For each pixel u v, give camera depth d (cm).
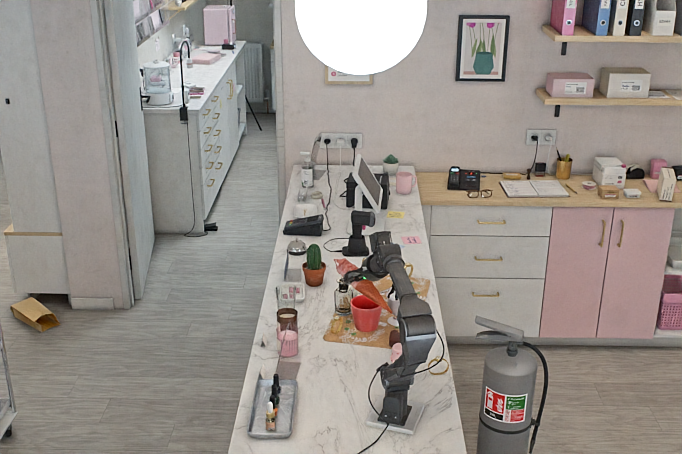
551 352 439.0
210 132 592.7
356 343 273.6
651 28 388.4
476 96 428.2
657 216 408.7
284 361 263.9
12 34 422.3
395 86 427.0
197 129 552.5
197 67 661.6
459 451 223.1
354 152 438.1
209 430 376.4
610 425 381.1
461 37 415.1
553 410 391.5
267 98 863.0
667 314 436.6
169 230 581.1
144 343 445.7
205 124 572.8
